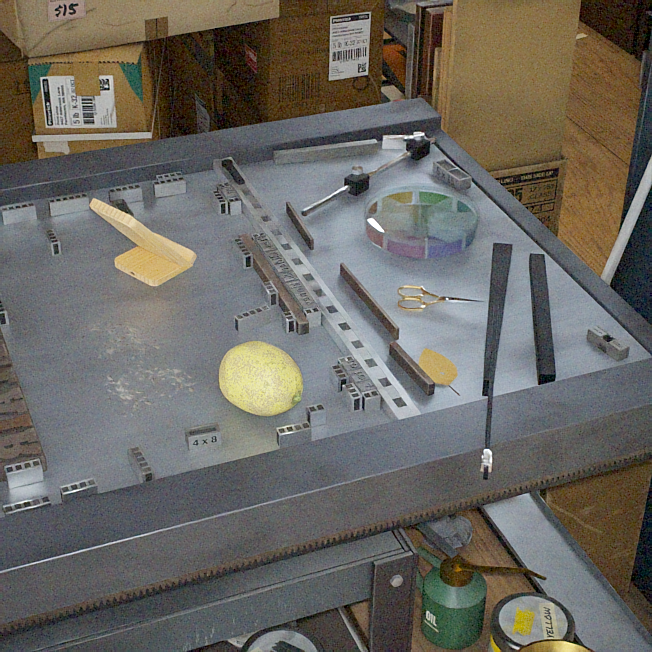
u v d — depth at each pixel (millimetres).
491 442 1285
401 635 1409
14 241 1635
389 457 1264
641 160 2048
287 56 2934
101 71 2513
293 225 1677
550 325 1468
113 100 2547
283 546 1248
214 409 1360
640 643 1609
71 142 2590
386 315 1481
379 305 1497
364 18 2944
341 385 1381
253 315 1471
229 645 1586
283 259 1565
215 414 1353
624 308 1521
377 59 3018
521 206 1718
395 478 1256
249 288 1553
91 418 1345
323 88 3004
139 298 1531
